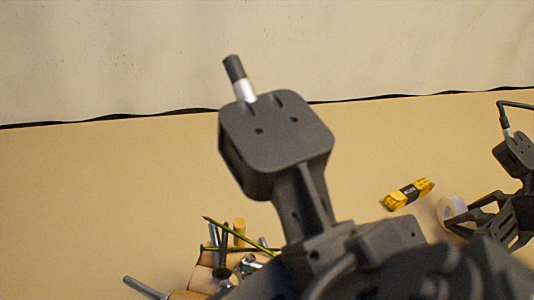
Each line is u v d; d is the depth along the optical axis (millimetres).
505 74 871
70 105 706
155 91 725
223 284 324
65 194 599
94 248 532
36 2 572
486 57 814
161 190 615
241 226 359
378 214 599
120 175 635
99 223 563
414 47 771
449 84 858
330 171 664
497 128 776
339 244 166
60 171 635
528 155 439
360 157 693
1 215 562
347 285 131
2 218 559
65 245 532
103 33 637
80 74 672
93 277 499
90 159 659
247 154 165
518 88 1462
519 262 96
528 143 451
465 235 518
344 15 688
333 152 700
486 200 531
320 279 119
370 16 697
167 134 716
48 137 695
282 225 173
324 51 737
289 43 716
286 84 778
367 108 805
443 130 762
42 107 706
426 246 105
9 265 504
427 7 712
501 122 450
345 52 740
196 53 696
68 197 595
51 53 632
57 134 702
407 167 680
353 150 706
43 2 574
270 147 169
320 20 693
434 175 668
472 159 703
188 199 604
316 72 768
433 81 829
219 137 186
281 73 758
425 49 774
